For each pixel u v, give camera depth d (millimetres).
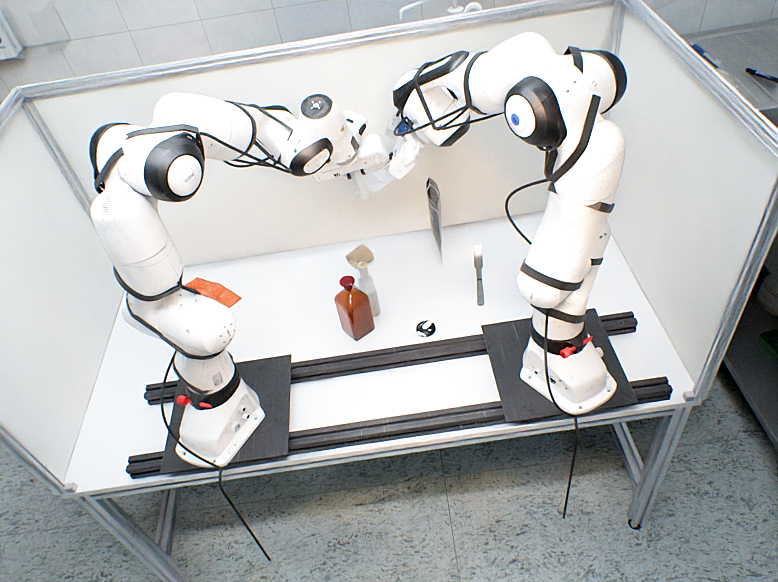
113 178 1031
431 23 1457
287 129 1335
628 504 1944
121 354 1709
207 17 2064
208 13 2055
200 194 1759
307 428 1458
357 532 1991
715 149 1168
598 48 1559
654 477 1648
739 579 1755
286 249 1932
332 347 1628
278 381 1510
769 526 1846
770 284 2098
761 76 1925
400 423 1396
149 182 985
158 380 1624
